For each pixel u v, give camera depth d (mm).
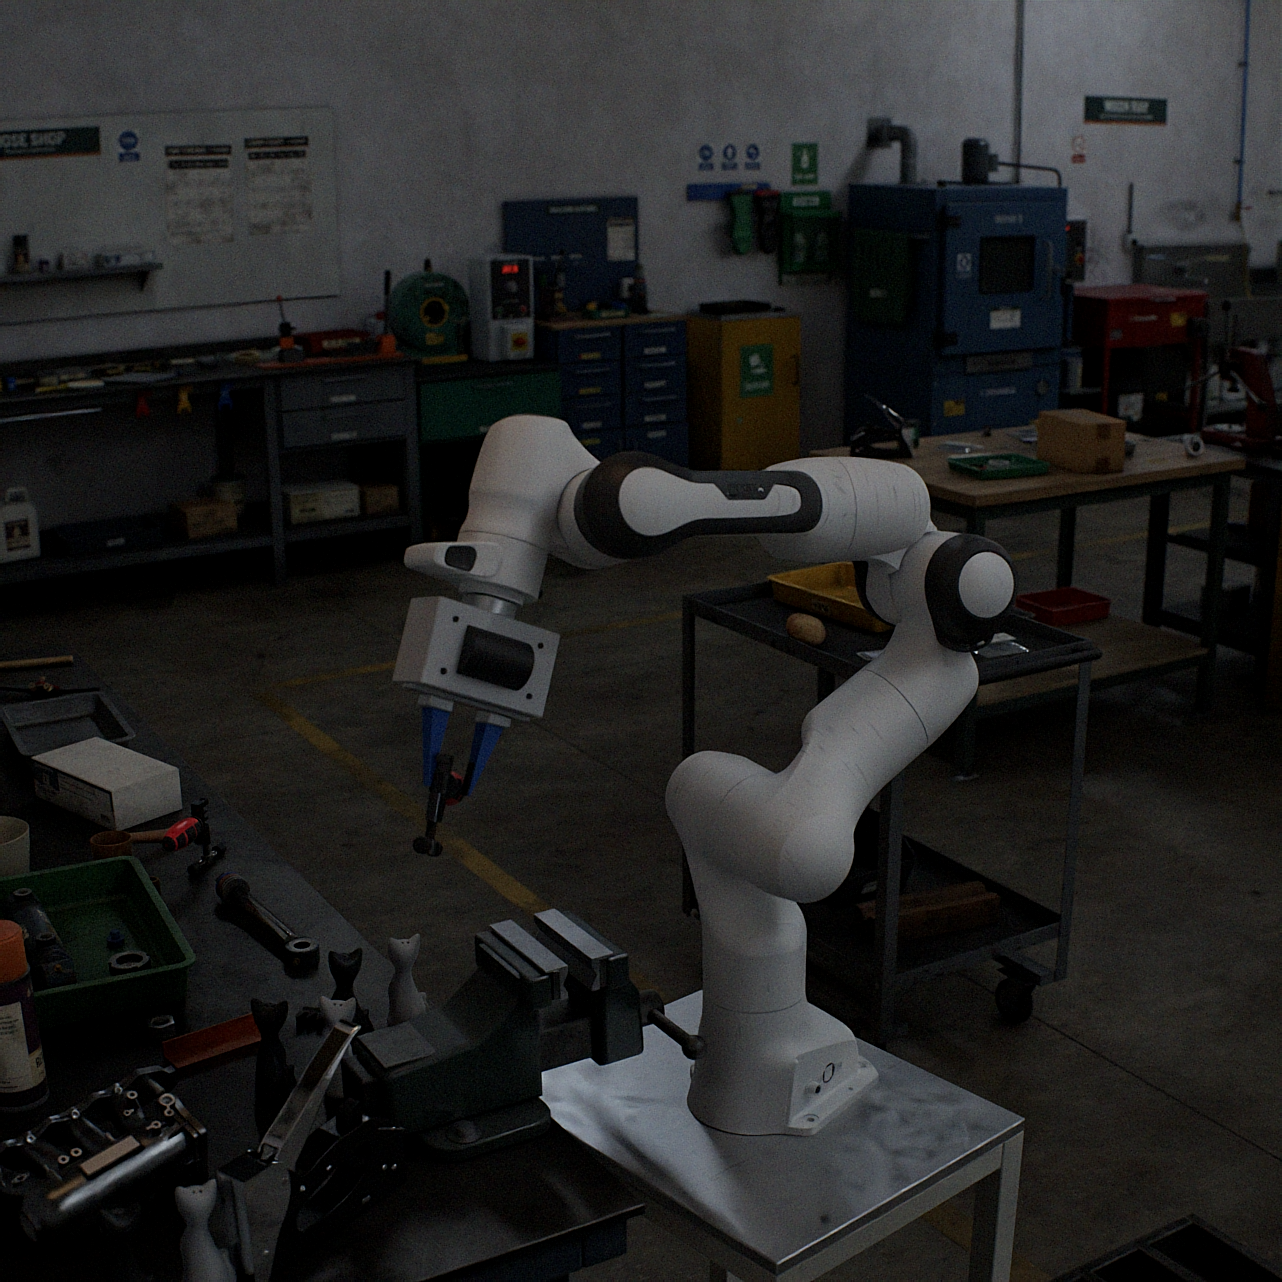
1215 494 5497
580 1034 1838
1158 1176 3218
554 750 5464
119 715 2910
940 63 9271
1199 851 4665
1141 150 10185
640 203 8557
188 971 2120
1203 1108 3440
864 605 1968
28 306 7159
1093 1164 3265
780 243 9020
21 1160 1657
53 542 7189
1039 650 3427
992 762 5331
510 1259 1593
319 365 7242
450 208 8052
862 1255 3015
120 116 7149
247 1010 2027
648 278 8689
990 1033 3758
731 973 1847
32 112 6970
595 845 4760
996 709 5189
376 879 4553
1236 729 5586
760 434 8884
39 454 7361
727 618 3700
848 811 1788
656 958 4122
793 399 8934
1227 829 4805
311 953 2129
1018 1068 3615
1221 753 5378
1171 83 10182
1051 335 9095
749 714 5773
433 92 7858
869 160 9192
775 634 3558
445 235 8074
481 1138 1739
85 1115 1706
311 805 5040
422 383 7563
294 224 7670
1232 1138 3331
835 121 9019
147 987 2011
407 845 4765
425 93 7840
